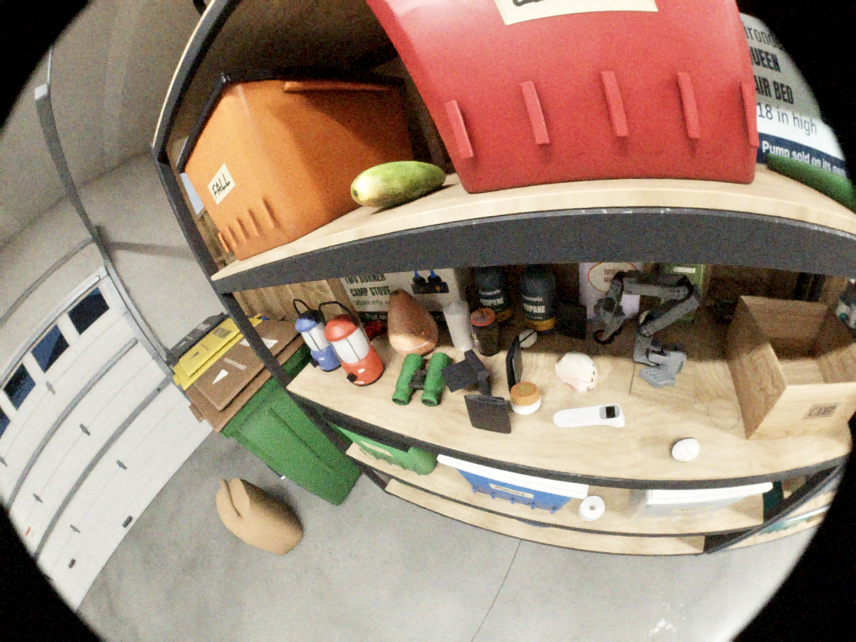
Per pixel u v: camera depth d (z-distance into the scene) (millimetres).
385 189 300
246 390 947
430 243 251
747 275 442
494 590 764
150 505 1445
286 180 374
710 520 317
